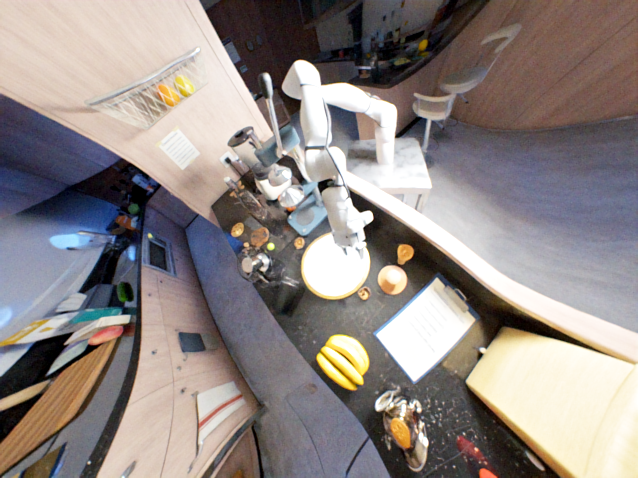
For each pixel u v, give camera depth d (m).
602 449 0.227
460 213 1.423
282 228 0.826
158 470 0.643
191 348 1.046
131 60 0.519
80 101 0.513
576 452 0.235
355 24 1.889
